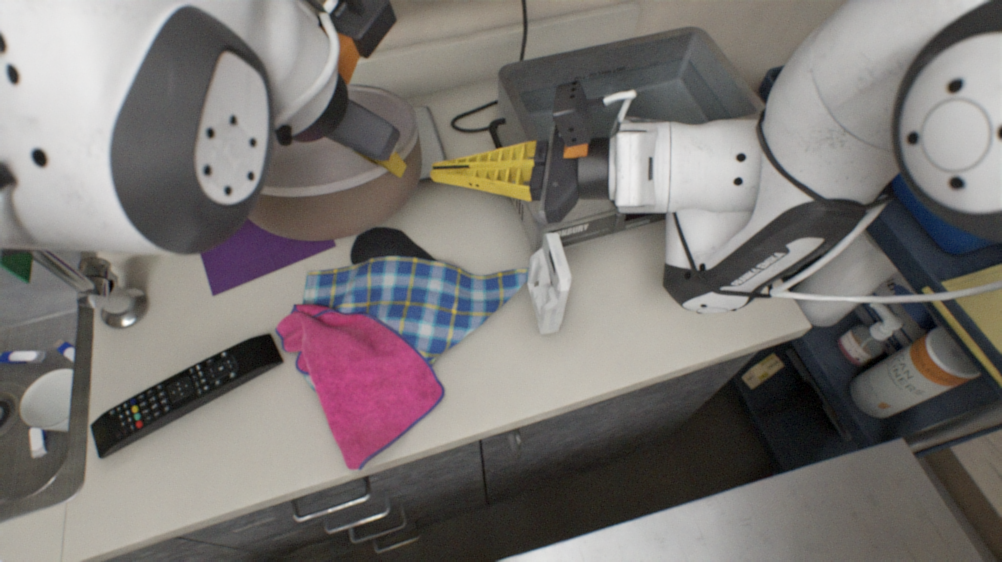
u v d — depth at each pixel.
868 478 0.642
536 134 0.668
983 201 0.221
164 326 0.746
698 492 1.496
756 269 0.496
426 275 0.741
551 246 0.660
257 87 0.277
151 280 0.781
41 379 0.794
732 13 1.061
